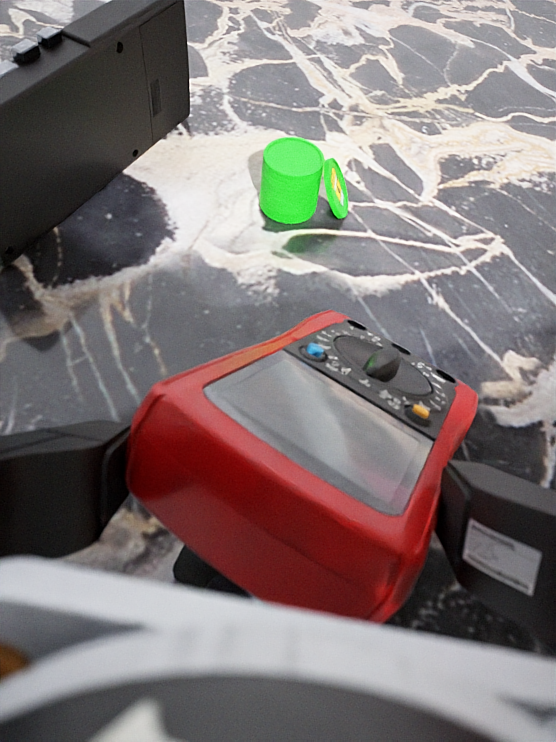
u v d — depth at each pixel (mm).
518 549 105
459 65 382
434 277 275
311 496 106
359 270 272
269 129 325
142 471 121
